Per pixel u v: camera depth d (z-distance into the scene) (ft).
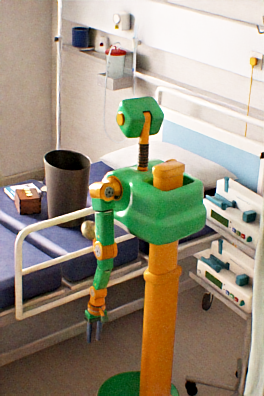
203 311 15.024
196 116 16.001
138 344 13.980
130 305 13.525
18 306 11.201
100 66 17.875
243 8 14.496
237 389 12.351
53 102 19.516
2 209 13.237
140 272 12.578
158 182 10.096
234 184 11.331
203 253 16.688
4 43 18.191
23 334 12.555
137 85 17.101
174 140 15.735
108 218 10.268
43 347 12.550
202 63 15.553
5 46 18.233
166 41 15.814
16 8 18.094
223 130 14.743
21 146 19.422
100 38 17.493
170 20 15.601
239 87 14.991
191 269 14.631
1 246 12.093
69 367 13.305
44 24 18.704
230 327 14.582
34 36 18.638
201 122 15.105
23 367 13.251
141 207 10.072
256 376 8.141
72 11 17.792
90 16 17.370
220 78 15.294
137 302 13.613
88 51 17.896
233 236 10.977
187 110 16.151
